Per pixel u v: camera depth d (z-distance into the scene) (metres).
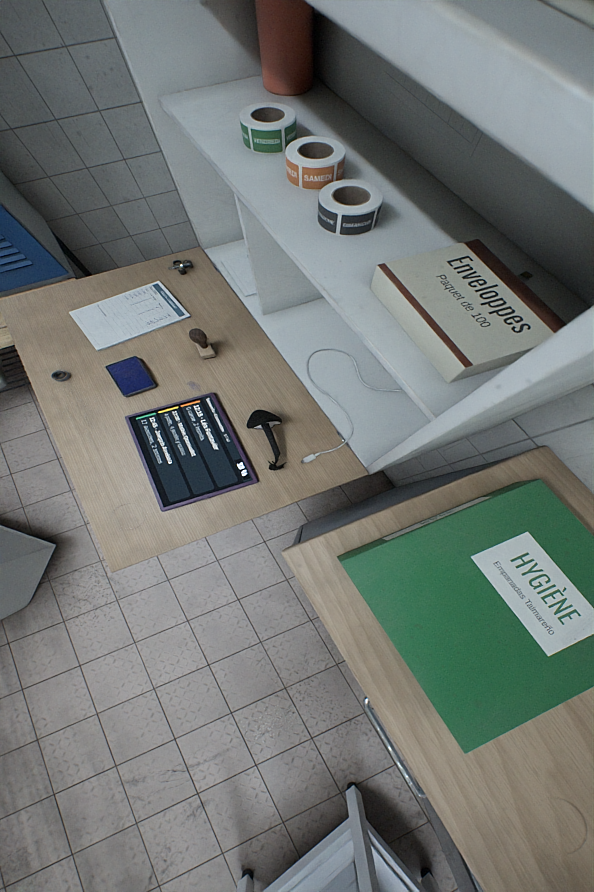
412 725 0.374
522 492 0.418
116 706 1.087
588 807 0.350
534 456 0.485
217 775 1.027
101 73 0.985
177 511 0.516
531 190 0.316
